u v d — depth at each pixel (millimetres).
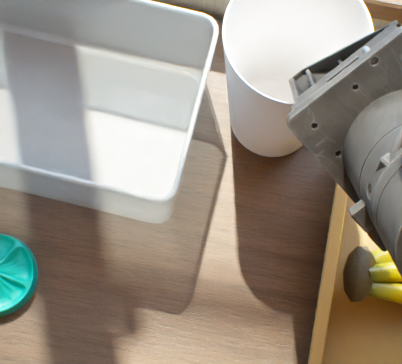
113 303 643
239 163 672
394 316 639
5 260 635
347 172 451
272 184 669
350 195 466
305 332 642
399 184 385
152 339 637
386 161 400
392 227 379
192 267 651
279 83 686
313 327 596
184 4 716
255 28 606
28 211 658
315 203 666
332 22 586
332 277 582
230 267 652
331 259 585
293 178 670
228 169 671
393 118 422
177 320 641
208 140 676
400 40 430
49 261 649
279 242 658
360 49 470
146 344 636
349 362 629
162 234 657
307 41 624
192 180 668
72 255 651
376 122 428
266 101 534
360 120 441
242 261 653
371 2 633
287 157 674
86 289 645
